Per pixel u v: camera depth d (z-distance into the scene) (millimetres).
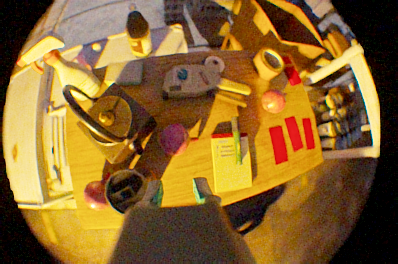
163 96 351
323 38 634
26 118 481
